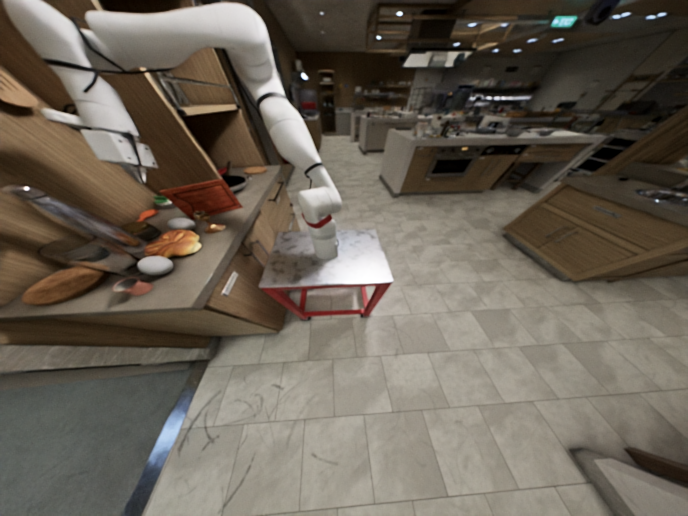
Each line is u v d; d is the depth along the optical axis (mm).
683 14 2826
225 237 581
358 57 5478
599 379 930
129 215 646
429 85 6037
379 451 746
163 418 828
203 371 968
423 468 711
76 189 517
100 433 792
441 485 680
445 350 1042
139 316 497
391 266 1565
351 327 1151
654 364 981
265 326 841
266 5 2656
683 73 3716
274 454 742
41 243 448
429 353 1031
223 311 538
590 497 657
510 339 1087
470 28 3323
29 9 252
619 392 889
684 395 878
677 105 3662
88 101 322
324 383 925
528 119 3793
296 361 1004
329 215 464
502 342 1074
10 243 405
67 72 298
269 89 384
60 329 478
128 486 683
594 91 5000
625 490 595
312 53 5350
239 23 296
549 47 4655
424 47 3199
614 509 626
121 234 475
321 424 809
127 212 641
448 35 3091
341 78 5878
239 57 329
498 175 2418
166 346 761
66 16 359
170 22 288
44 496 667
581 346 1054
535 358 1007
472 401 867
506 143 2008
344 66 5634
